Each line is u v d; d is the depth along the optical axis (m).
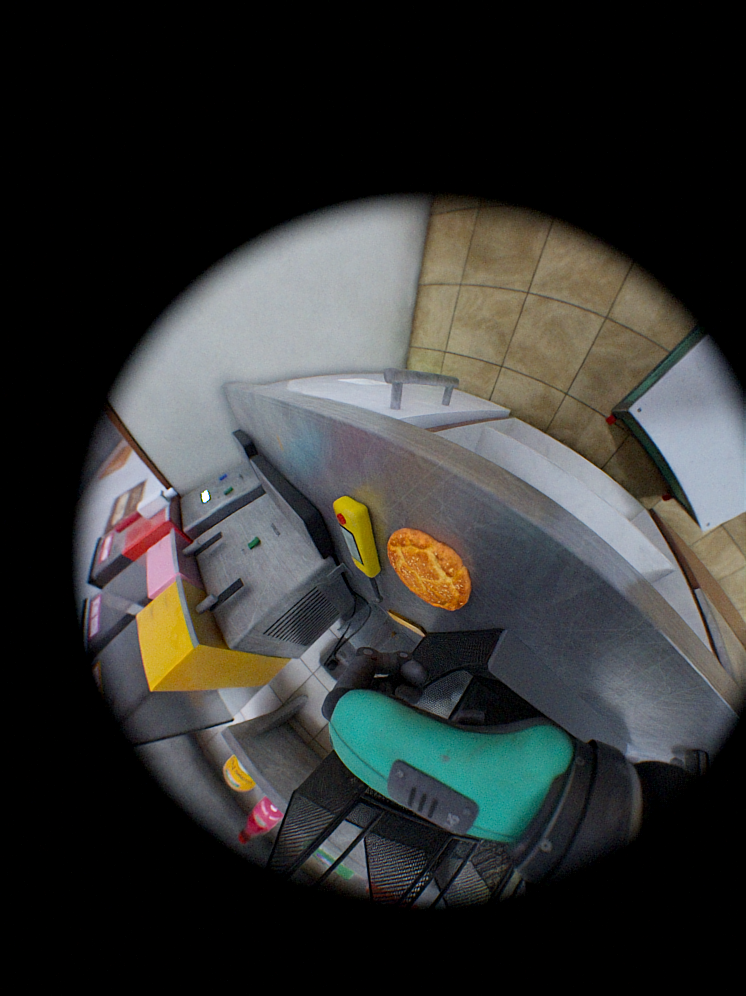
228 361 0.242
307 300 0.264
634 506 0.466
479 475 0.089
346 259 0.218
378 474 0.123
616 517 0.312
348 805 0.070
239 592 0.256
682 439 0.197
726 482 0.152
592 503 0.337
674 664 0.052
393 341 0.589
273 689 0.404
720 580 0.328
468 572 0.128
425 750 0.054
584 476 0.547
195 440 0.292
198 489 0.344
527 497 0.088
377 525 0.172
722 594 0.245
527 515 0.078
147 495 0.632
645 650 0.064
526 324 0.381
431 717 0.072
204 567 0.255
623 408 0.290
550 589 0.092
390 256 0.268
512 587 0.111
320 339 0.391
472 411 0.353
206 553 0.273
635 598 0.062
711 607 0.152
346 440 0.120
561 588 0.086
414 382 0.221
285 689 0.417
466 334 0.512
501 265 0.258
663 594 0.262
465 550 0.118
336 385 0.344
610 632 0.077
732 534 0.250
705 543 0.349
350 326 0.421
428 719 0.069
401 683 0.146
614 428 0.437
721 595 0.232
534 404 0.576
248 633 0.228
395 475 0.114
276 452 0.250
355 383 0.382
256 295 0.170
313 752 0.324
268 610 0.257
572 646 0.105
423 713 0.074
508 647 0.134
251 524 0.345
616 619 0.071
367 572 0.219
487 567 0.115
